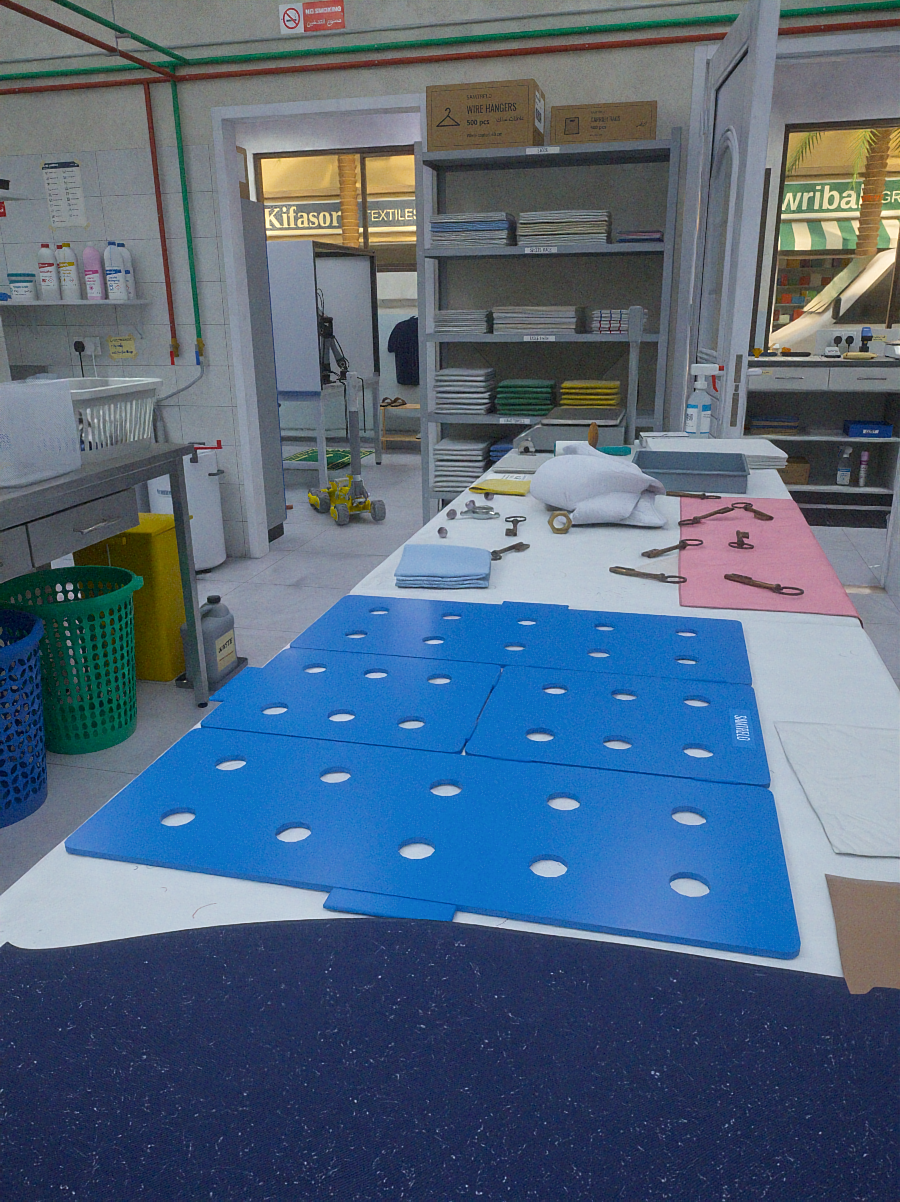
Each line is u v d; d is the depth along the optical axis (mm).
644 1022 558
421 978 589
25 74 4192
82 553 3095
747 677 1061
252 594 4173
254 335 4713
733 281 2971
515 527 1767
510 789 823
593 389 3744
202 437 4620
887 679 1069
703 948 629
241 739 925
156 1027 558
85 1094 511
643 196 3775
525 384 3802
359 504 5516
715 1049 537
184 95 4091
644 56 3612
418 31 3778
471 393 3895
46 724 2660
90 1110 501
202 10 3956
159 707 3007
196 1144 480
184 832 762
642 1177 459
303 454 8053
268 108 4016
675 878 701
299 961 611
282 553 4858
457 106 3506
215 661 3142
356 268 7091
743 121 2871
